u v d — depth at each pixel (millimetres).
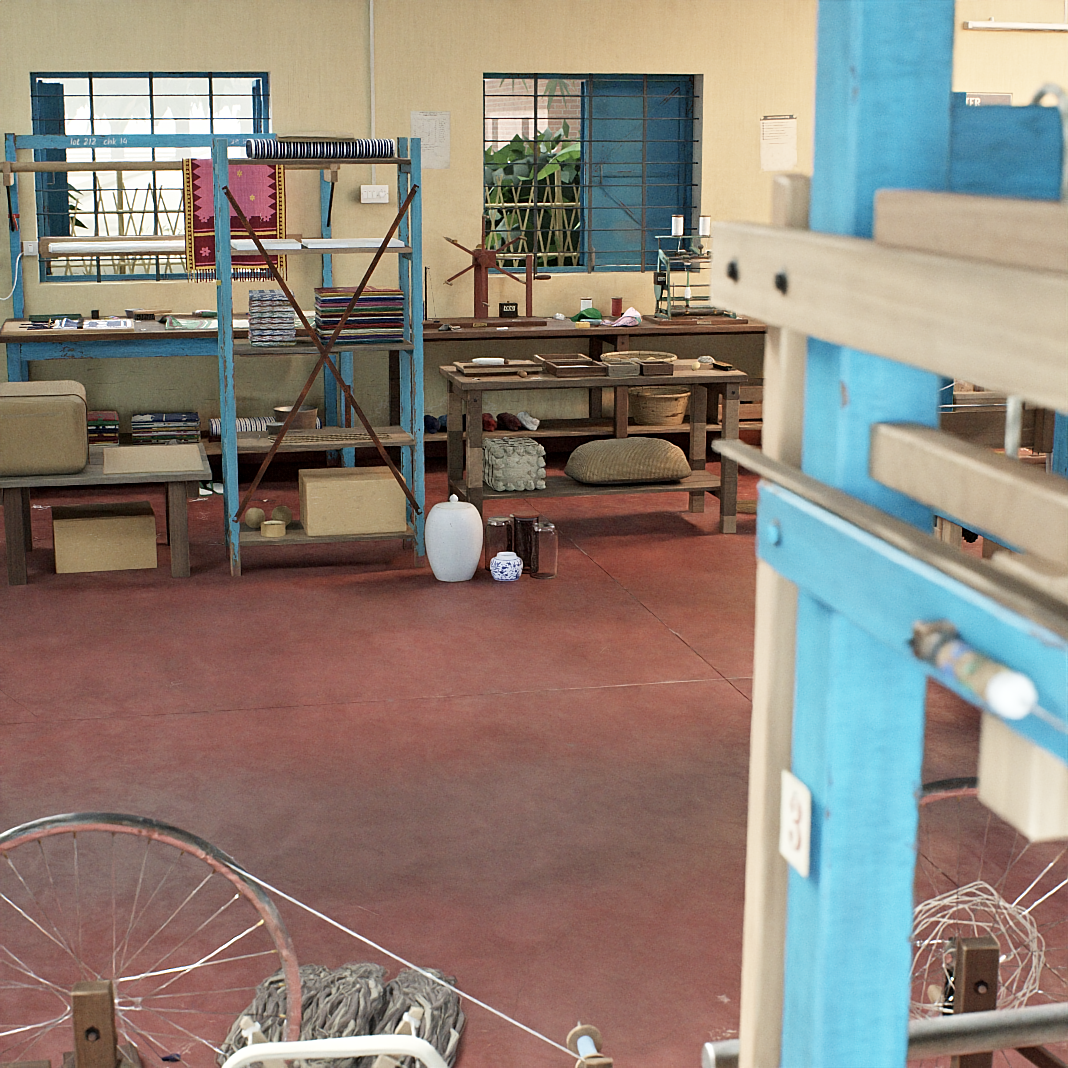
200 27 9384
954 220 1171
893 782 1541
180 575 7404
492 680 6036
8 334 8672
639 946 4074
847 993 1574
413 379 7416
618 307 9999
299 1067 3425
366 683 6002
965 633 1182
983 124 1458
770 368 1647
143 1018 3736
